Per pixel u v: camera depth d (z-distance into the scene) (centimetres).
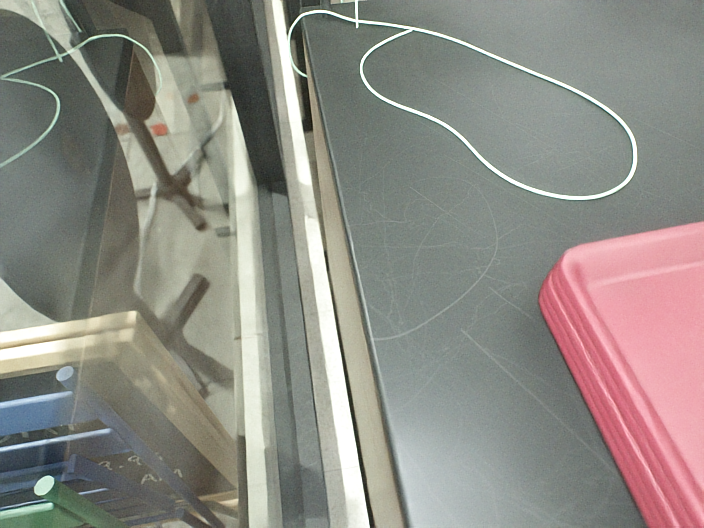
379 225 36.2
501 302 32.2
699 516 19.7
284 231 99.5
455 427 27.5
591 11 53.1
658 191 37.5
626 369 23.5
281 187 106.8
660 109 43.2
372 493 61.2
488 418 27.8
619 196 37.3
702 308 27.3
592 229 35.5
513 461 26.4
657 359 25.6
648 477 22.2
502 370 29.4
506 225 35.9
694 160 39.4
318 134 55.9
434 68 47.7
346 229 36.3
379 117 43.5
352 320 45.6
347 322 56.6
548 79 45.9
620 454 24.3
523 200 37.3
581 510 24.9
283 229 99.8
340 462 77.8
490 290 32.7
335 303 96.2
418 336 30.9
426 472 26.2
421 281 33.3
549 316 29.2
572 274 26.7
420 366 29.7
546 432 27.2
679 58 47.6
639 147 40.4
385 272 33.8
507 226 35.9
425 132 42.2
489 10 53.7
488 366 29.6
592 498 25.2
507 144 41.1
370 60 48.7
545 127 42.2
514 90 45.3
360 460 92.3
